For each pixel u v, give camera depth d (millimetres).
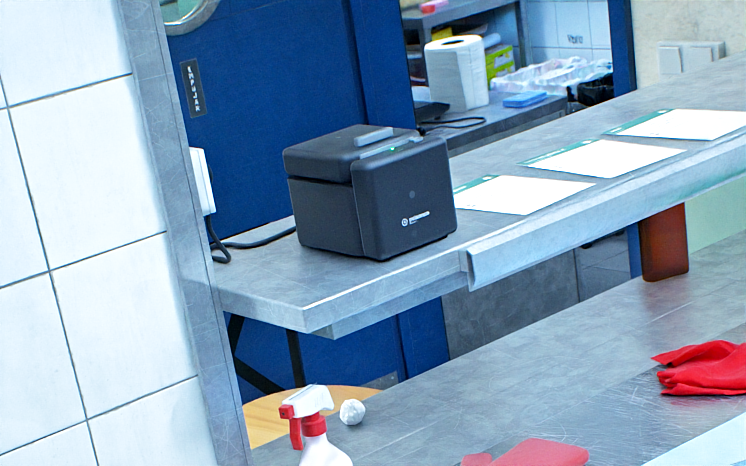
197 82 4046
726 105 2525
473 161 2476
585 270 6096
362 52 4362
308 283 2029
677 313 2881
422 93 5379
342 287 1989
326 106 4291
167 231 2023
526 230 2104
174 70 4000
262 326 4341
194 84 4042
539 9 7114
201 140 4092
